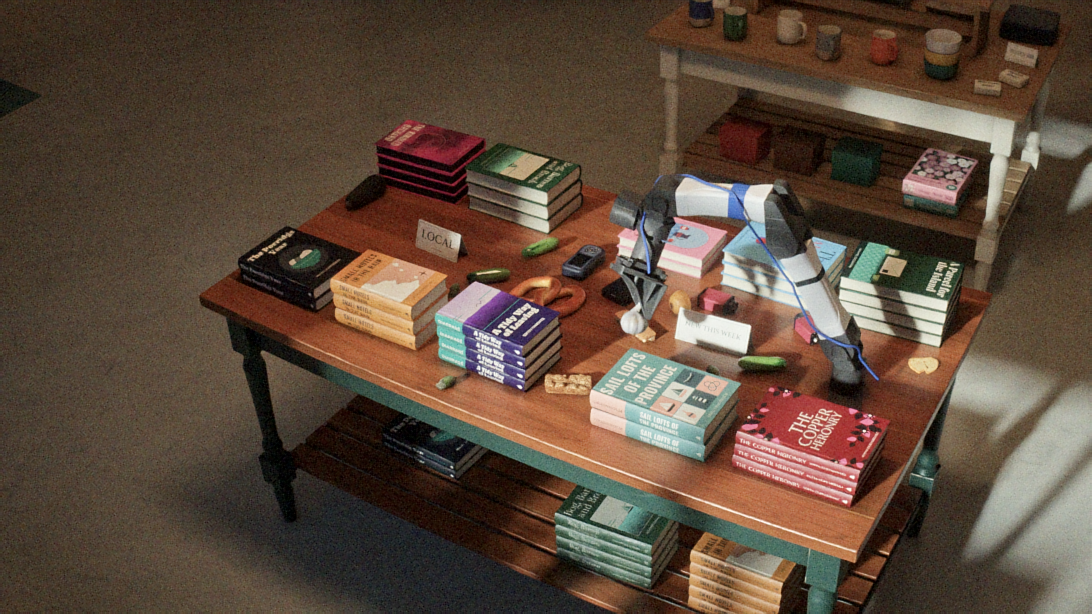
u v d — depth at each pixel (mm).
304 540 3025
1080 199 4554
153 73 5716
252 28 6204
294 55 5885
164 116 5296
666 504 2310
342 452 3072
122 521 3037
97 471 3213
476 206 3112
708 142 4576
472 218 3078
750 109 4818
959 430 3395
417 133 3236
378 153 3195
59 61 5863
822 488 2145
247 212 4557
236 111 5338
